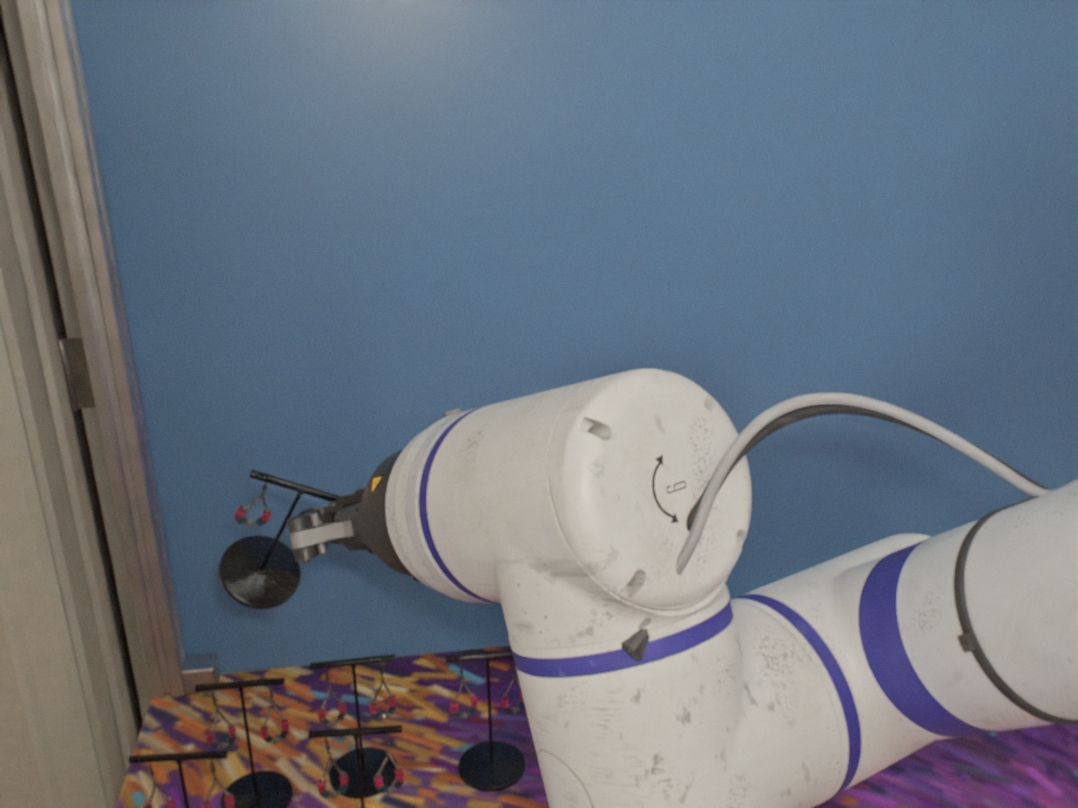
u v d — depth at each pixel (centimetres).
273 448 92.6
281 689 98.2
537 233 88.8
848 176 90.9
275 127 82.5
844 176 90.9
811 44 86.2
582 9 82.5
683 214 90.0
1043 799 84.0
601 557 38.9
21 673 118.5
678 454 41.4
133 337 87.1
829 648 46.0
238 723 93.8
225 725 93.6
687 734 41.1
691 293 92.9
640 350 94.2
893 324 97.0
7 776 125.0
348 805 84.2
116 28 78.3
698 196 89.6
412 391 92.5
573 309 91.8
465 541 45.5
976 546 40.9
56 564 115.7
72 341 119.6
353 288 88.3
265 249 86.0
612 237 89.9
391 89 82.7
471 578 47.0
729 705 42.3
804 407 43.0
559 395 43.2
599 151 86.9
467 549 45.6
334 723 85.3
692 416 42.2
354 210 85.8
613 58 84.3
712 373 96.2
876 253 94.0
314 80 81.6
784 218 91.5
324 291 88.0
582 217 88.8
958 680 41.2
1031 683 38.6
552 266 90.1
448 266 88.7
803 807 45.3
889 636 43.9
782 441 99.9
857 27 86.2
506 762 88.0
